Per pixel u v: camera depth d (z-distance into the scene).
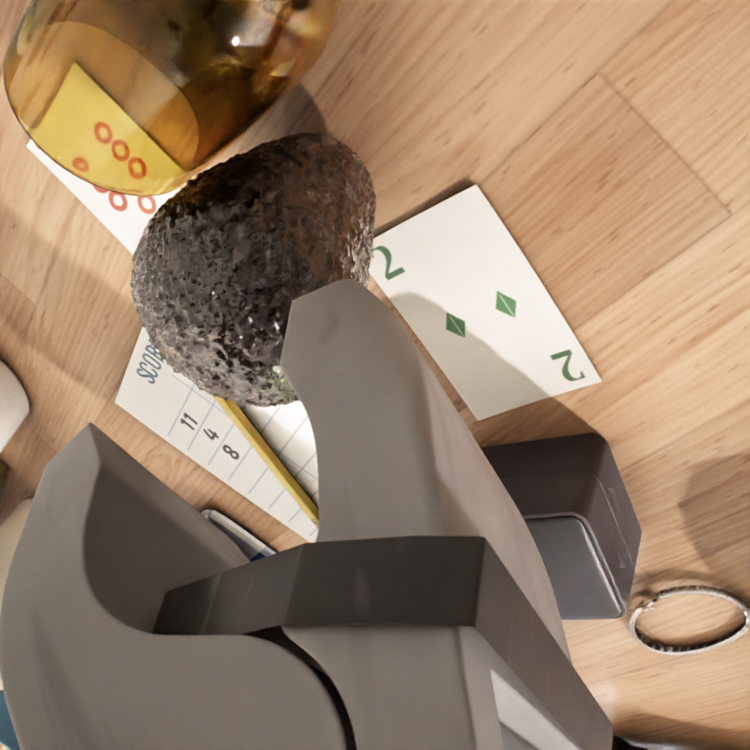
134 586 0.132
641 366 0.267
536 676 0.101
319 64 0.241
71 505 0.137
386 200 0.265
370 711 0.083
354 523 0.101
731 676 0.360
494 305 0.275
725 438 0.272
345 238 0.205
